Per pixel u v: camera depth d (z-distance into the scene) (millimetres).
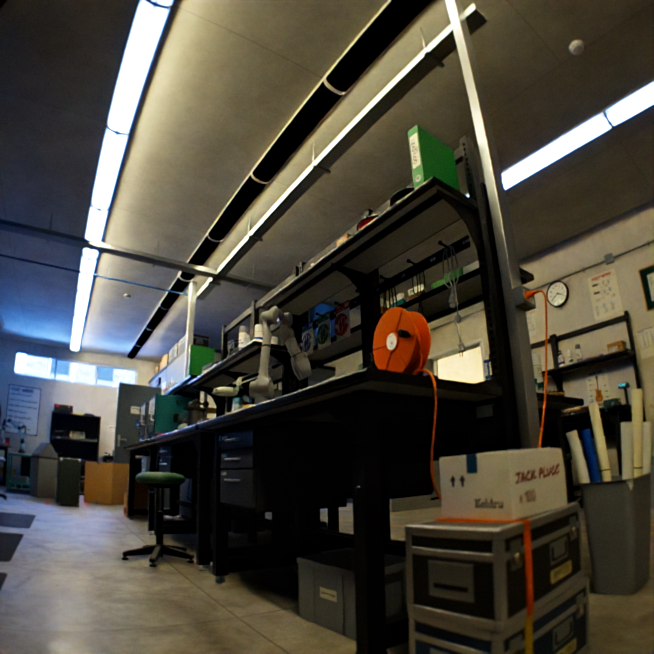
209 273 5234
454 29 2102
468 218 1729
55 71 2506
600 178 3833
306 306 2788
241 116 3166
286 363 2893
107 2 2118
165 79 2754
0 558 1909
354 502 1233
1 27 2030
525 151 3552
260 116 3180
